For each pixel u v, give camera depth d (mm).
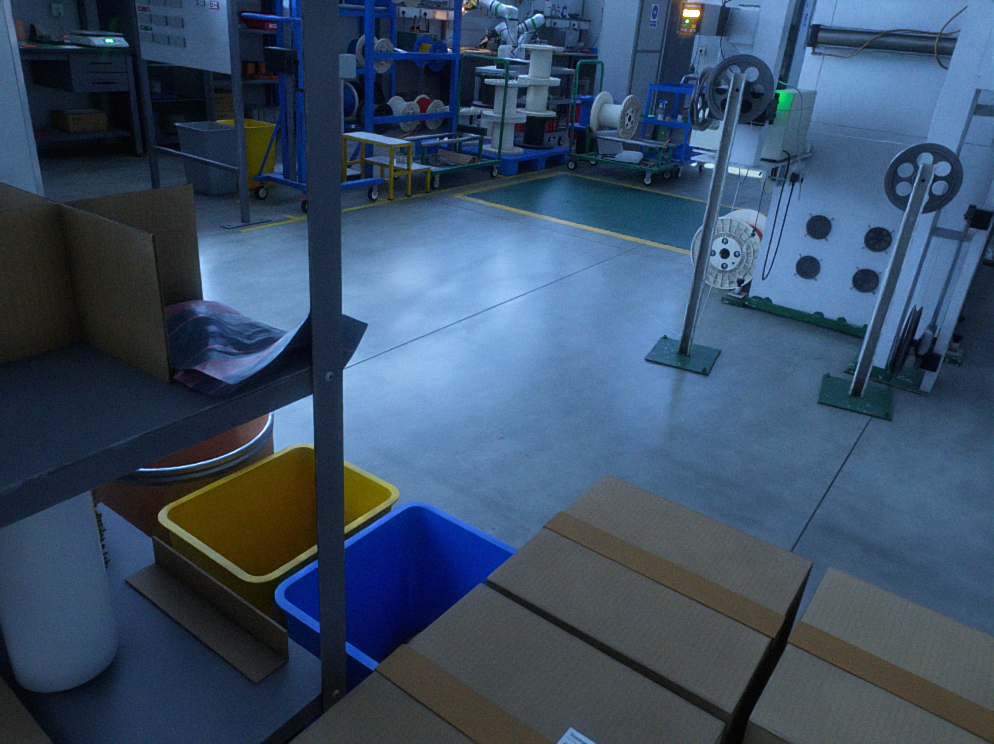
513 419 2684
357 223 4880
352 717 770
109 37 5786
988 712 837
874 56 3297
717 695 831
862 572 2059
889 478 2517
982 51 2699
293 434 2477
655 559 1033
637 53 9067
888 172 2774
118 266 649
